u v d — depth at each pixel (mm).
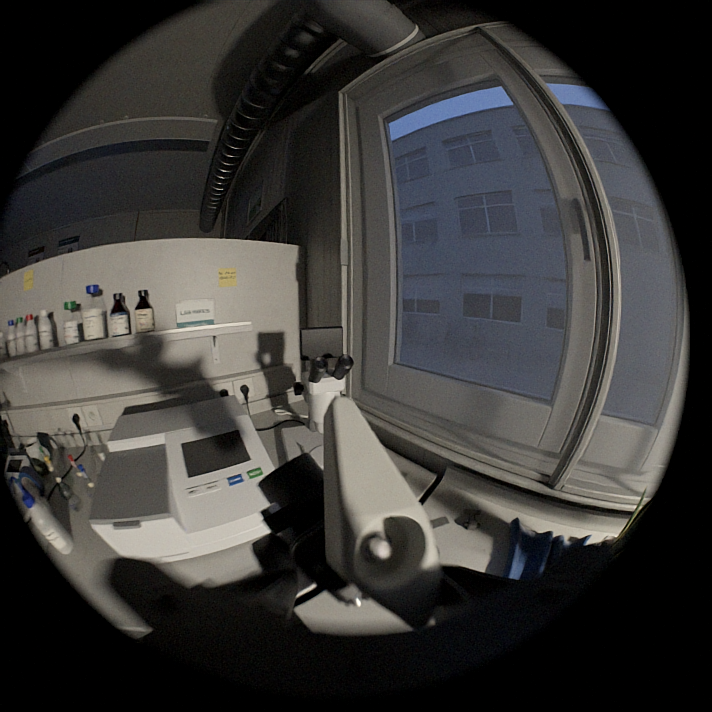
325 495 74
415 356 467
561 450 181
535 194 183
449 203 334
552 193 152
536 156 143
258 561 68
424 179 362
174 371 626
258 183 1458
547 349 227
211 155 1552
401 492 60
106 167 734
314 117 742
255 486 333
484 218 285
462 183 296
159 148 1031
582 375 164
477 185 272
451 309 382
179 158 1368
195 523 215
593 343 145
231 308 754
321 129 717
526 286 249
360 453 73
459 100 198
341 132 502
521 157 170
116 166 847
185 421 413
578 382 171
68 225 991
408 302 465
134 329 504
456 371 386
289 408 926
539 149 128
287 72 477
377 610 132
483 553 189
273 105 788
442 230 364
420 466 528
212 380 700
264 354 876
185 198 2355
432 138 304
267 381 846
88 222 1366
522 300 260
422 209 389
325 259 824
